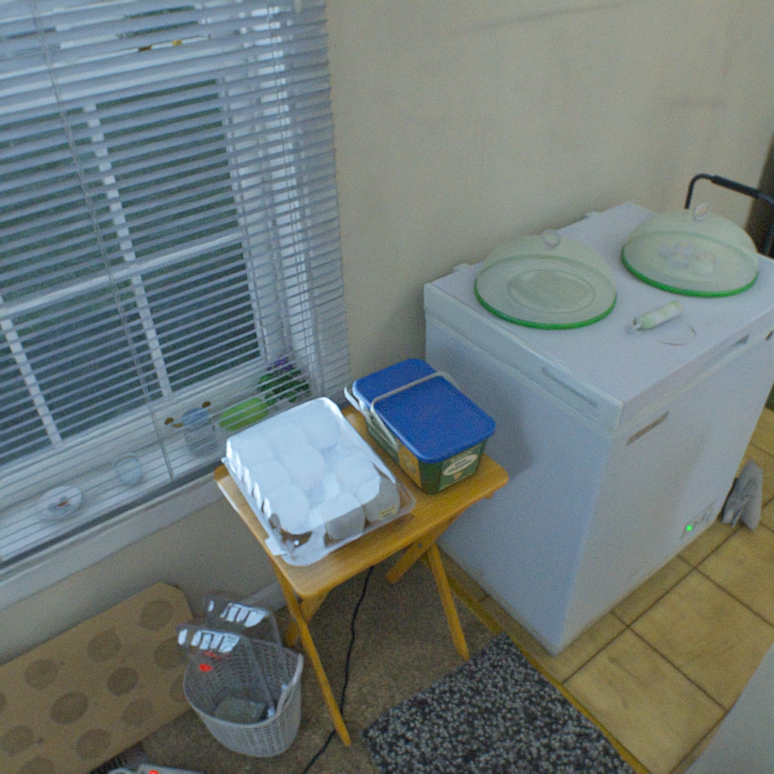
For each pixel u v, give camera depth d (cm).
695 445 158.5
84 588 143.8
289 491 124.1
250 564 173.7
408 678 171.8
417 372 142.3
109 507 133.4
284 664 160.5
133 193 105.4
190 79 102.4
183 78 101.3
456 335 152.5
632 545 166.3
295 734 159.2
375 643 179.7
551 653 174.4
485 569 184.8
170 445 150.1
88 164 99.5
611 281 151.2
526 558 165.7
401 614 186.4
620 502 146.1
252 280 127.6
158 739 160.5
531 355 134.5
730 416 164.2
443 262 162.1
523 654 175.8
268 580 181.5
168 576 157.6
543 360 132.2
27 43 87.1
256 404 141.7
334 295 144.4
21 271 101.2
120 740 156.2
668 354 132.3
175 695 161.9
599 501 138.3
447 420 130.4
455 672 171.2
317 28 110.8
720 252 146.3
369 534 124.9
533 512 155.6
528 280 139.0
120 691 153.3
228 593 174.0
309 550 122.3
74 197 100.7
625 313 144.0
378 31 121.6
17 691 139.5
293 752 157.8
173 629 157.5
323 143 122.1
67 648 143.7
